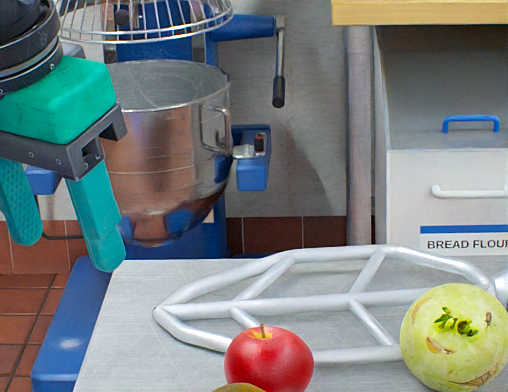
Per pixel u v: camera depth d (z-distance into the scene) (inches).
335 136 131.25
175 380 44.87
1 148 29.03
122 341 47.65
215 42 122.32
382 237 111.10
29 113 27.55
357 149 100.05
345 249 51.98
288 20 126.99
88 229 29.80
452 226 101.91
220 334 46.73
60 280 136.50
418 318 42.50
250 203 134.46
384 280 51.54
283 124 131.07
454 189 100.77
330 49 127.90
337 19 95.05
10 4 26.85
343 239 135.19
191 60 117.44
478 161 99.81
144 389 44.37
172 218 107.57
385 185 103.29
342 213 134.33
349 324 48.21
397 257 51.77
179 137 104.33
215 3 103.56
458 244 102.46
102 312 49.89
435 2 94.19
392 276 51.84
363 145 99.90
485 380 42.37
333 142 131.50
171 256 124.80
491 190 99.22
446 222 101.84
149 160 104.30
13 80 27.52
